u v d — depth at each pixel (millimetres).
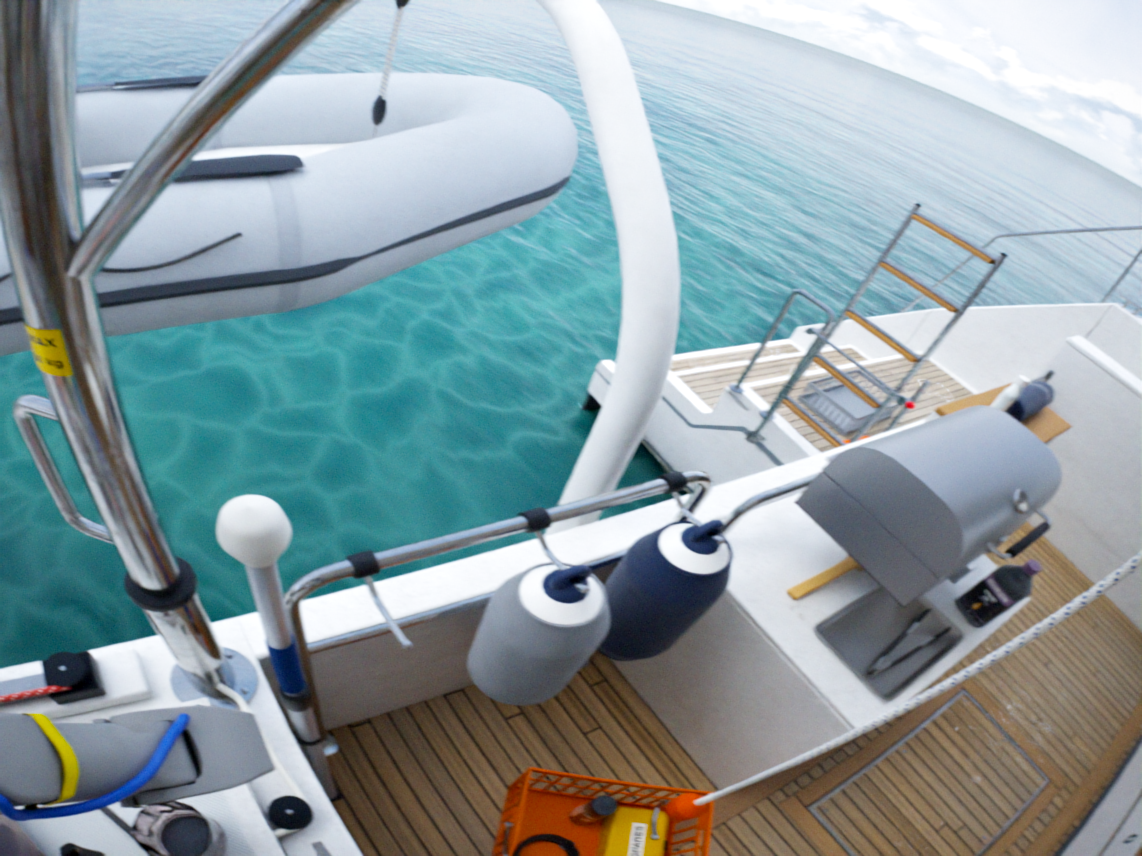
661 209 1040
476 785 1427
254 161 1302
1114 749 1792
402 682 1390
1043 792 1625
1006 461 1181
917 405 3360
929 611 1350
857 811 1527
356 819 1284
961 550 1017
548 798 1432
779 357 3931
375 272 1539
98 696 682
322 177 1363
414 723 1525
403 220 1490
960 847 1448
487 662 1048
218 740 435
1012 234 3281
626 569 1131
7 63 200
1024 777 1669
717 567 1077
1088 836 1390
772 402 2816
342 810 1293
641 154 1024
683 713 1578
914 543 1093
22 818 251
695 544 1062
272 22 203
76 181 277
